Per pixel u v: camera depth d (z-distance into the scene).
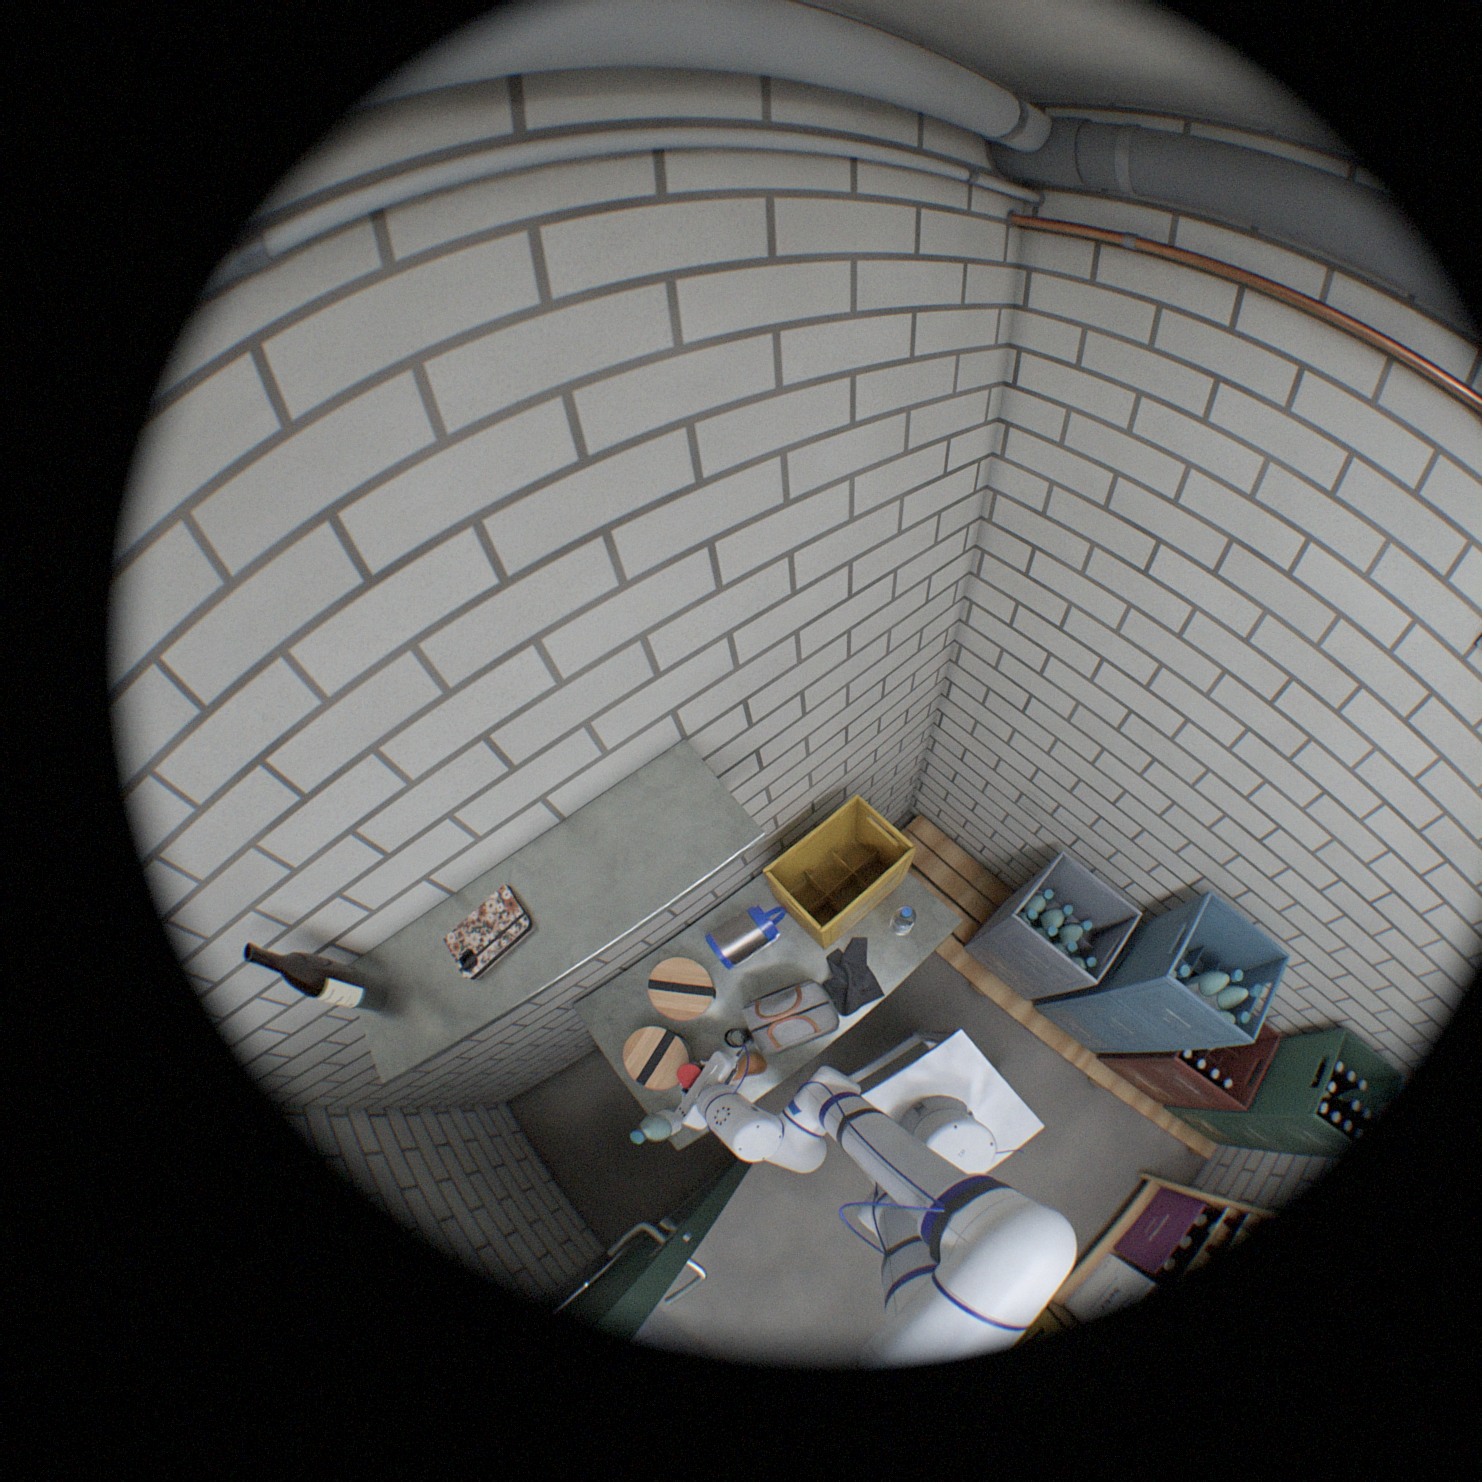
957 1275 0.208
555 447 0.402
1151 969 0.895
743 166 0.329
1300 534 0.541
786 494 0.659
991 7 0.189
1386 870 0.527
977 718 1.503
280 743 0.288
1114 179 0.391
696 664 0.722
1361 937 0.595
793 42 0.188
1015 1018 1.481
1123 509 0.809
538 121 0.190
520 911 0.555
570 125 0.209
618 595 0.557
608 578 0.534
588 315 0.345
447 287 0.240
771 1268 0.800
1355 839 0.592
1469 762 0.344
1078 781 1.271
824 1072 0.727
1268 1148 0.627
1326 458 0.449
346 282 0.175
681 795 0.722
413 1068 0.361
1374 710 0.511
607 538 0.504
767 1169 1.128
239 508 0.189
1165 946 0.926
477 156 0.169
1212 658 0.787
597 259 0.314
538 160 0.203
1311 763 0.658
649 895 0.609
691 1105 0.706
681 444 0.503
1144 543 0.807
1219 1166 0.790
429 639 0.397
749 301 0.445
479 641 0.446
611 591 0.547
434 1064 0.718
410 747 0.427
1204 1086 0.811
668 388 0.451
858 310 0.544
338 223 0.133
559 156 0.211
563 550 0.472
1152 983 0.849
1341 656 0.547
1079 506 0.884
